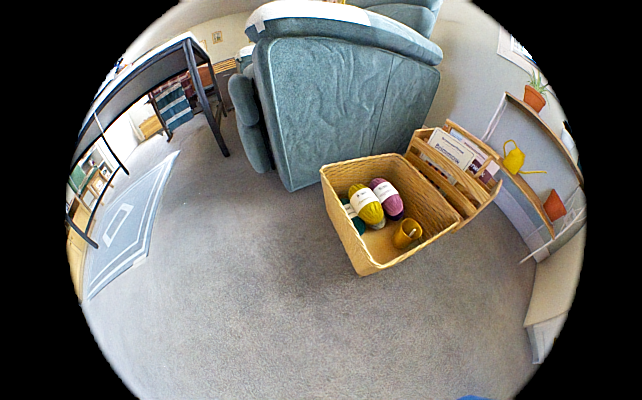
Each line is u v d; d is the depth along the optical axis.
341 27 0.167
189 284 0.394
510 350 0.182
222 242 0.498
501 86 0.285
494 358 0.199
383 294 0.408
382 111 0.436
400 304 0.387
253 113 0.361
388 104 0.421
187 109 1.138
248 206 0.596
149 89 0.559
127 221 0.528
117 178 0.985
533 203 0.296
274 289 0.416
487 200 0.336
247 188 0.659
